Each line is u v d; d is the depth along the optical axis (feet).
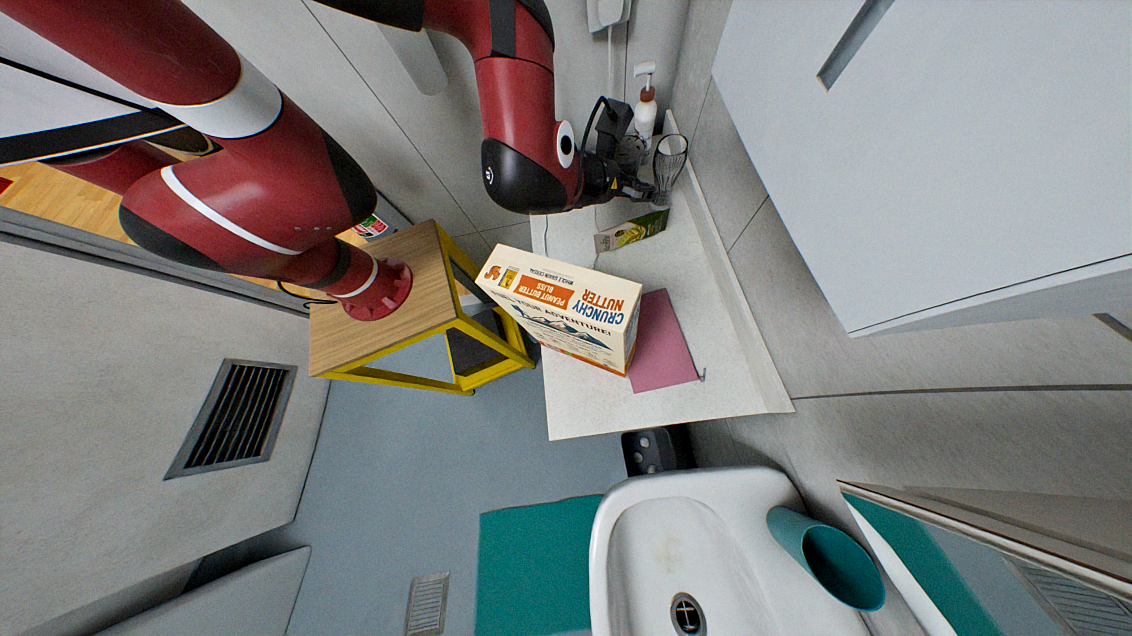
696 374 1.768
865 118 0.500
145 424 3.575
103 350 3.473
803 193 0.624
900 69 0.458
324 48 1.953
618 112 1.283
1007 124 0.379
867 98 0.496
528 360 4.422
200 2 1.835
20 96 1.279
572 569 3.756
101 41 1.006
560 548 3.852
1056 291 0.390
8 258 3.275
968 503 0.516
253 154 1.287
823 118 0.566
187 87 1.097
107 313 3.542
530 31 0.856
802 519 1.359
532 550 3.893
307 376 4.984
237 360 4.241
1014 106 0.375
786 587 1.480
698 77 1.903
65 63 1.256
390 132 2.392
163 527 3.603
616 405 1.796
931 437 0.938
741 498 1.614
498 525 4.046
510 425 4.552
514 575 3.832
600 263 2.206
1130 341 0.650
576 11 1.886
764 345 1.613
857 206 0.522
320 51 1.965
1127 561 0.412
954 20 0.414
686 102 2.117
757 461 1.990
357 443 4.835
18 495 3.099
